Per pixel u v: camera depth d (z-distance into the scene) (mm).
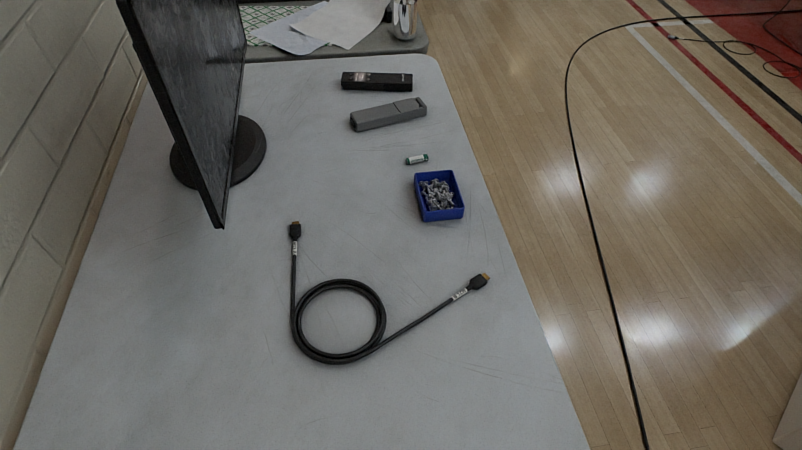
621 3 3221
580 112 2360
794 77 2623
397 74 1154
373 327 720
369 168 961
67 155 853
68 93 877
